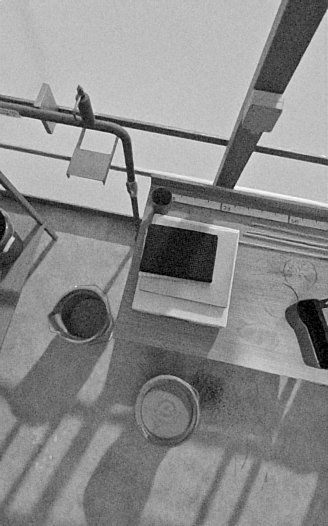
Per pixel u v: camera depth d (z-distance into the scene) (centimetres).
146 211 106.2
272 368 91.5
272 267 101.1
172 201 106.8
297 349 93.3
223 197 108.2
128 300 96.7
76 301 174.2
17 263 160.1
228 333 94.3
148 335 93.6
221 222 105.6
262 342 93.7
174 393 144.9
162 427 140.4
